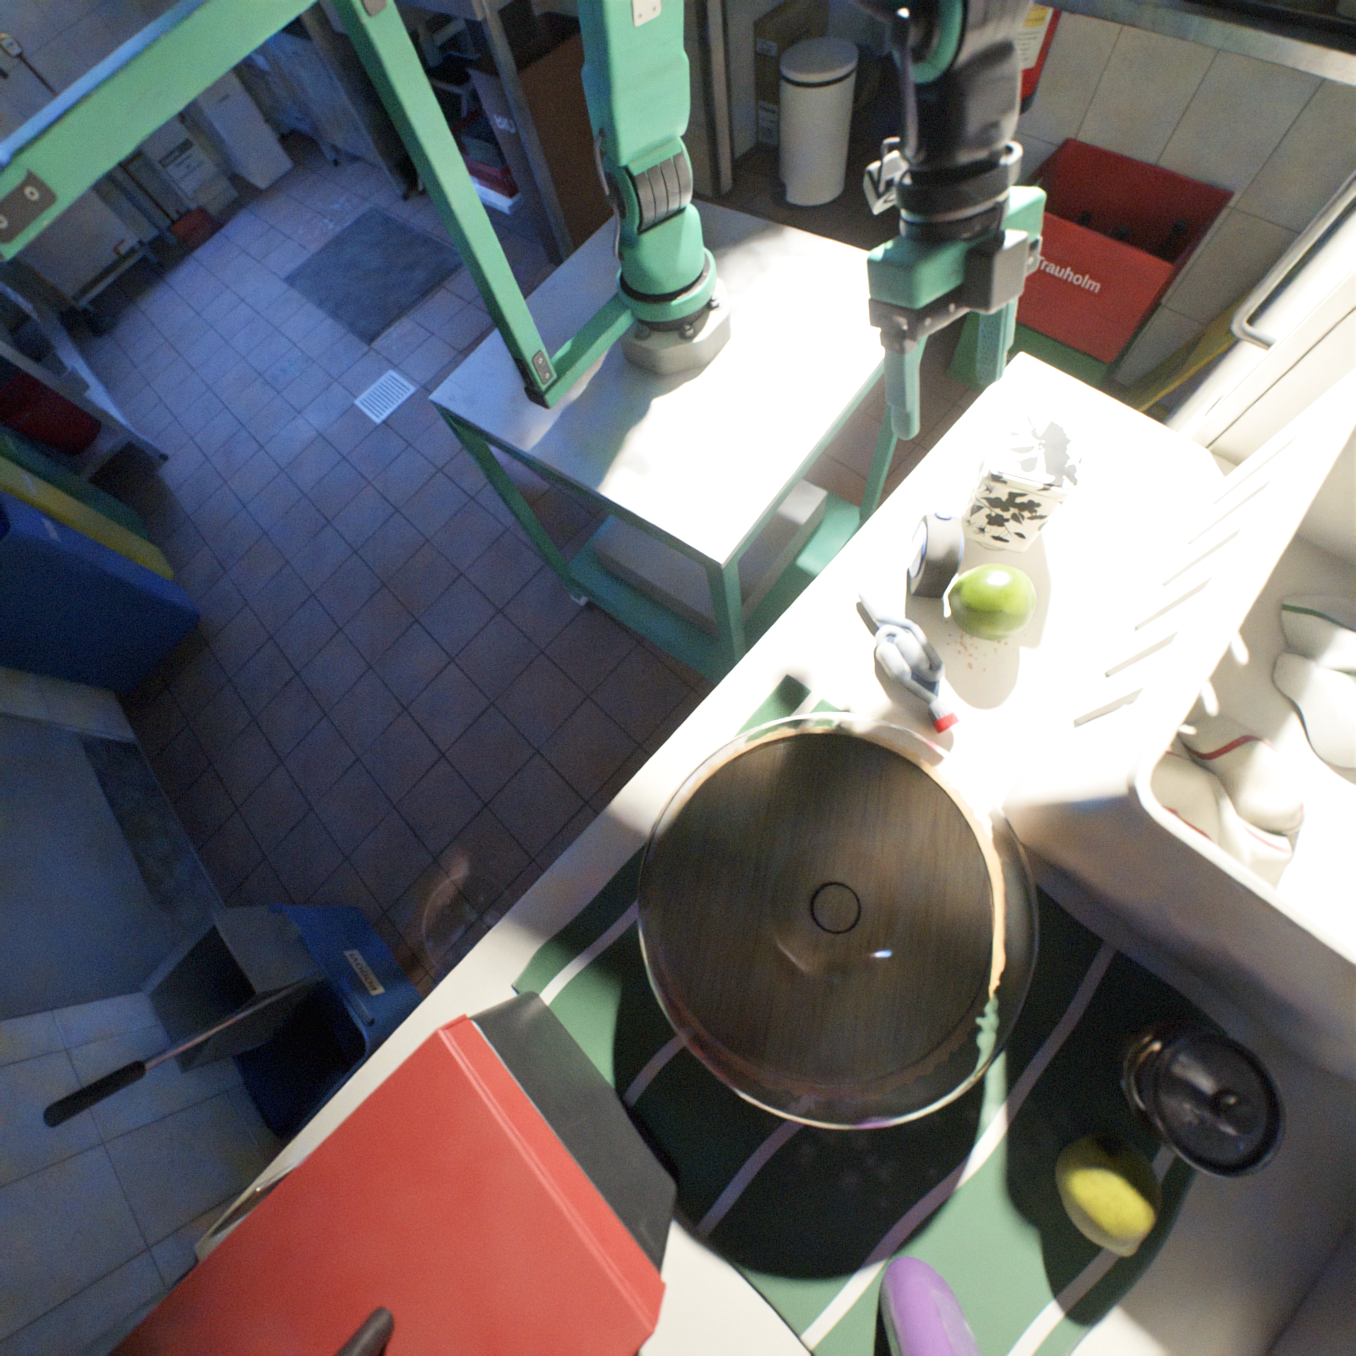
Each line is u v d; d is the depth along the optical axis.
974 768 0.486
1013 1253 0.372
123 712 1.817
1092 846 0.363
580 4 0.434
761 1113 0.430
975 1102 0.407
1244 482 0.433
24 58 2.171
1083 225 1.205
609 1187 0.339
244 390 2.255
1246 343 0.689
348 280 2.365
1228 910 0.295
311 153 2.865
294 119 2.715
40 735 1.455
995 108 0.259
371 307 2.265
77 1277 0.730
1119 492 0.542
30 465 1.659
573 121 1.681
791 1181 0.411
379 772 1.575
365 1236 0.306
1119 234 1.168
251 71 2.656
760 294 0.803
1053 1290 0.361
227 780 1.657
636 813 0.524
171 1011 1.058
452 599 1.716
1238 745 0.411
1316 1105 0.367
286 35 2.081
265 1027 1.123
